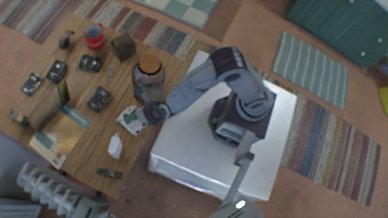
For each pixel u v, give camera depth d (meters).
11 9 1.883
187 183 1.590
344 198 1.901
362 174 2.003
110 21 2.010
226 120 0.939
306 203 1.830
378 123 2.231
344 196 1.907
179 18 2.135
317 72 2.235
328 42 2.357
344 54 2.372
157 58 0.854
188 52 2.041
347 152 2.038
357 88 2.303
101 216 1.146
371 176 2.016
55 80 0.983
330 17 2.022
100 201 1.196
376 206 1.935
